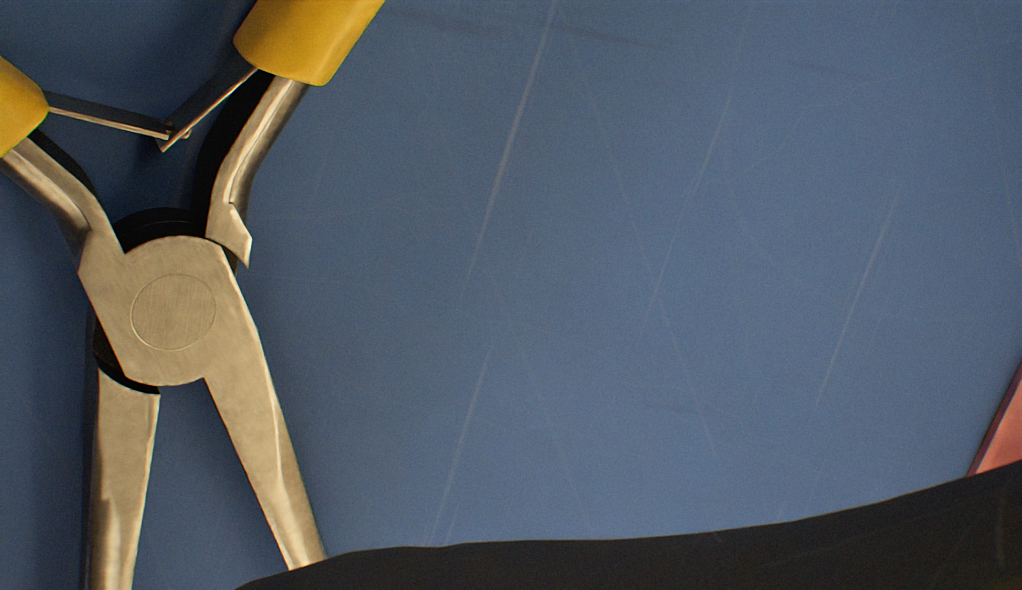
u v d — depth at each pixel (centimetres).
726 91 22.9
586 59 22.3
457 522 24.1
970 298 24.9
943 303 24.9
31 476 22.3
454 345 23.2
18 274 21.4
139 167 21.3
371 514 23.7
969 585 5.8
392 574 7.0
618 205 23.1
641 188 23.1
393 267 22.6
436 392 23.3
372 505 23.7
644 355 23.9
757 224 23.7
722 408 24.5
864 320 24.6
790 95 23.2
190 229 21.0
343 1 20.2
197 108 20.6
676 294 23.7
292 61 20.3
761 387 24.6
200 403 22.5
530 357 23.5
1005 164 24.3
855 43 23.2
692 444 24.6
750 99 23.0
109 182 21.3
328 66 20.4
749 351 24.3
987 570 5.9
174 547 23.1
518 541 7.3
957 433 25.7
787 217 23.8
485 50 21.9
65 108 20.1
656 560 6.7
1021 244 24.9
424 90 21.9
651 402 24.2
